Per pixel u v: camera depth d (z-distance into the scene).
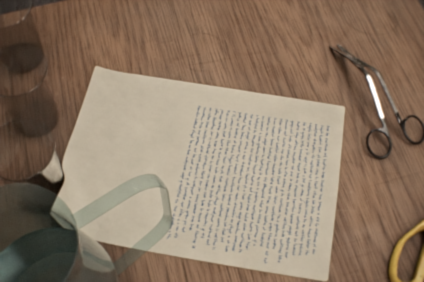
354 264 0.590
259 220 0.614
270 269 0.588
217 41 0.733
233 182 0.636
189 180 0.637
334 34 0.740
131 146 0.658
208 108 0.682
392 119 0.676
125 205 0.623
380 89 0.698
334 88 0.698
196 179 0.638
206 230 0.609
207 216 0.616
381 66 0.715
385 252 0.596
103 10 0.760
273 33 0.740
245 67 0.713
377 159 0.650
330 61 0.718
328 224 0.611
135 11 0.758
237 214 0.618
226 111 0.680
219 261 0.592
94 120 0.675
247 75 0.707
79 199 0.623
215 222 0.613
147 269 0.588
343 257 0.594
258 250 0.598
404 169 0.644
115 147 0.657
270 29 0.743
